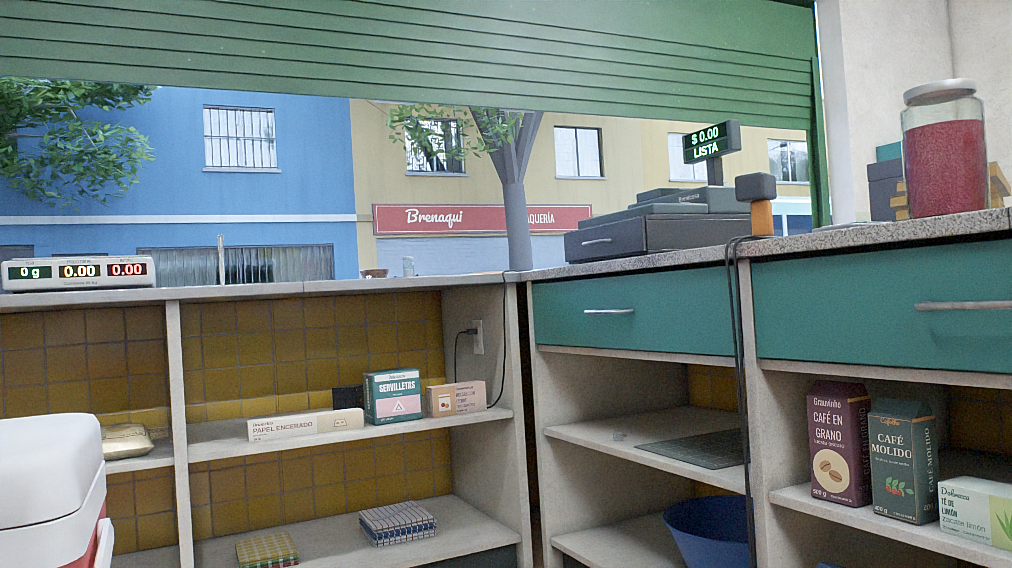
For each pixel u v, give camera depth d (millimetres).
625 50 3457
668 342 1540
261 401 2368
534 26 3228
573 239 1895
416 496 2589
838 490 1212
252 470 2346
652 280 1580
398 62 2963
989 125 4131
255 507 2344
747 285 1325
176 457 1727
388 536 2116
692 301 1463
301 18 2776
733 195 1759
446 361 2640
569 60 3323
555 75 3297
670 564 1837
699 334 1448
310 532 2285
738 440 1751
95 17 2469
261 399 2368
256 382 2363
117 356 2187
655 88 3550
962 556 989
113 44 2499
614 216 1791
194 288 1734
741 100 3805
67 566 521
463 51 3086
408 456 2582
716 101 3736
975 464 1401
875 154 3951
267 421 1894
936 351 999
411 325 2609
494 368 2254
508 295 2142
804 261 1201
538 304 2069
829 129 3978
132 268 1782
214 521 2288
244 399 2344
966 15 4215
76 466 543
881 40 4020
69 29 2440
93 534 612
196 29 2614
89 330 2156
